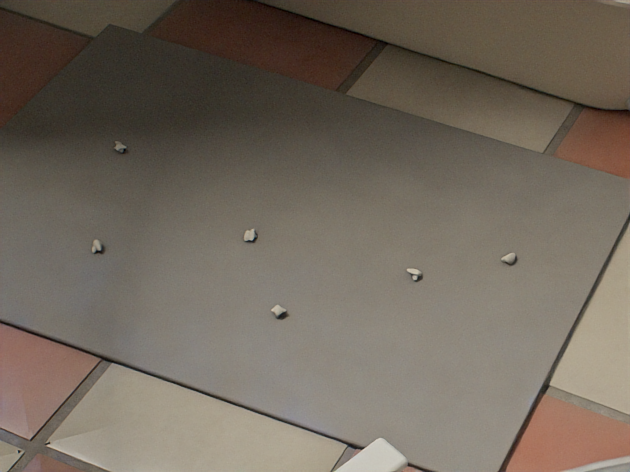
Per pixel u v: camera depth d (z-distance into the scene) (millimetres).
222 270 765
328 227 792
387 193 814
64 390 708
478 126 866
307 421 700
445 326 748
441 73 898
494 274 777
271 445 694
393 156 836
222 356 724
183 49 890
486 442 699
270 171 820
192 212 793
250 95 864
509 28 850
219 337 733
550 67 864
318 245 782
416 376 724
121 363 720
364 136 846
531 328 752
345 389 715
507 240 795
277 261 772
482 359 735
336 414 704
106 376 716
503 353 739
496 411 712
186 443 692
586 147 859
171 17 918
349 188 815
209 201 800
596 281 781
